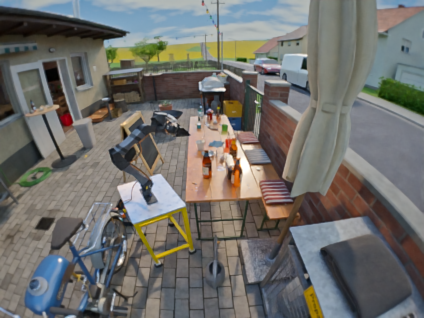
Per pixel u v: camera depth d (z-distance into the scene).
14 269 1.256
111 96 6.352
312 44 0.581
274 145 2.260
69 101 4.394
